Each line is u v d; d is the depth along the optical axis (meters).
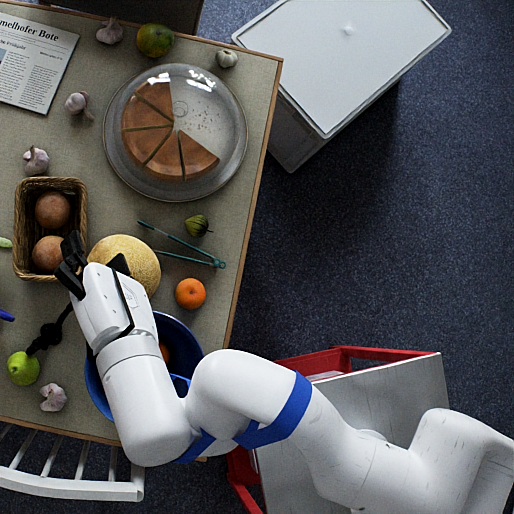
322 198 2.137
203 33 2.133
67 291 1.241
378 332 2.118
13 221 1.237
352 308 2.112
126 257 1.138
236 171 1.331
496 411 2.166
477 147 2.272
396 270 2.155
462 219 2.224
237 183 1.328
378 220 2.164
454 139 2.257
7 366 1.145
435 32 1.822
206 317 1.285
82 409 1.219
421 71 2.267
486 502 0.687
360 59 1.763
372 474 0.626
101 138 1.288
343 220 2.142
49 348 1.222
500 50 2.349
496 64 2.336
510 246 2.249
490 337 2.193
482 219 2.240
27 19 1.288
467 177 2.248
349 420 1.278
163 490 1.934
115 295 0.721
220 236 1.309
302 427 0.608
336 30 1.761
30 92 1.264
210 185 1.309
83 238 1.193
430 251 2.187
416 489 0.621
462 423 0.644
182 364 1.240
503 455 0.692
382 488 0.622
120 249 1.144
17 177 1.248
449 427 0.642
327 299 2.100
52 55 1.281
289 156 2.002
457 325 2.174
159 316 1.185
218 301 1.293
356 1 1.785
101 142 1.287
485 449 0.646
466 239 2.218
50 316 1.229
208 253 1.300
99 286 0.709
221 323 1.289
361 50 1.767
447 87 2.279
